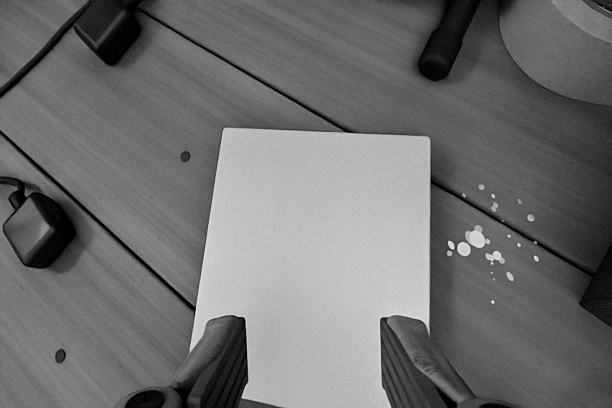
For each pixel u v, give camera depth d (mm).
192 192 259
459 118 233
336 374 194
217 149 264
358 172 219
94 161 283
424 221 204
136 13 314
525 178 216
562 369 189
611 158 209
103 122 291
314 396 193
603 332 189
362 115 247
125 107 290
